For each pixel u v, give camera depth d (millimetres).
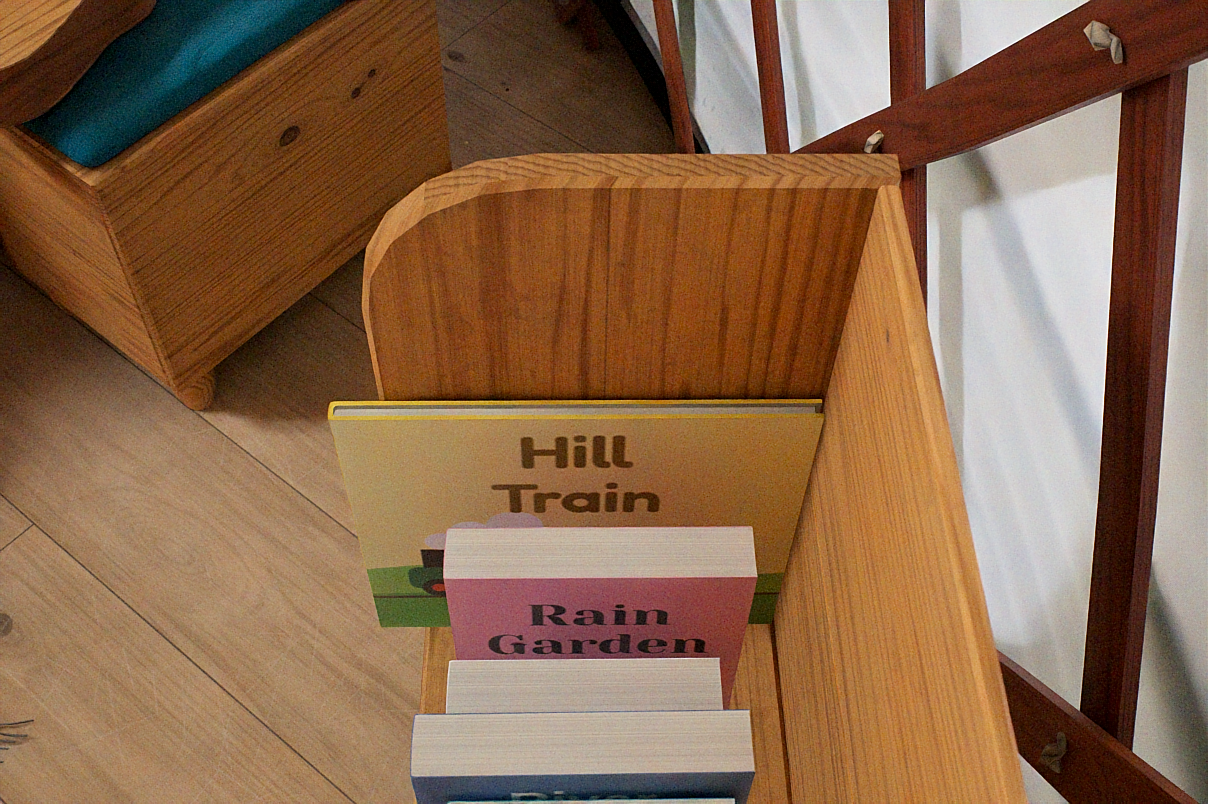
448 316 559
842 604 572
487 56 1759
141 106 1099
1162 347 561
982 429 887
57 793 1170
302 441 1393
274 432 1399
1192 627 617
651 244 527
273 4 1172
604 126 1684
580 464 627
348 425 598
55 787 1173
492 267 535
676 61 1455
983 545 894
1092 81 570
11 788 1171
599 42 1780
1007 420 844
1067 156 717
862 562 533
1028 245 777
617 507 658
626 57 1763
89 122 1081
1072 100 594
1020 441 826
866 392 524
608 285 546
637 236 523
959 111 732
